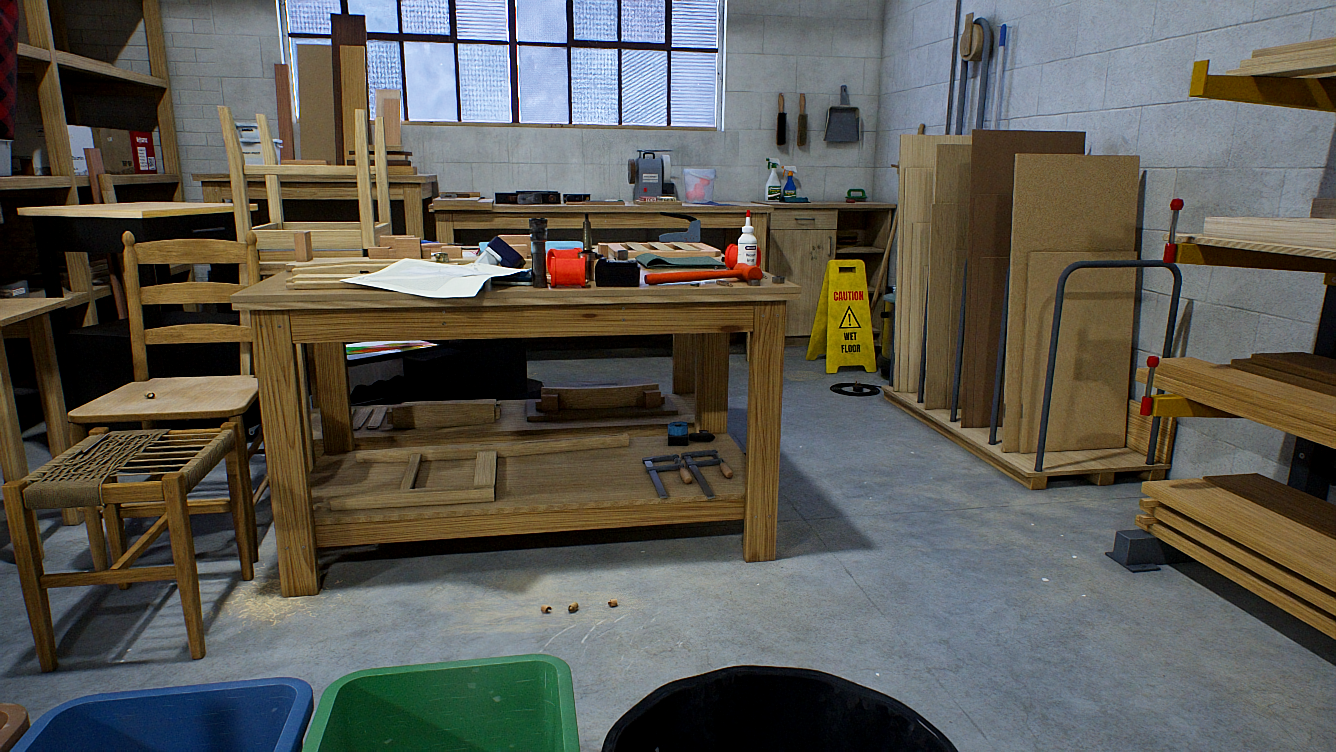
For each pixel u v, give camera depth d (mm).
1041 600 2248
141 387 2492
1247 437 2785
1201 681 1896
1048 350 3166
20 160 3711
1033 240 3113
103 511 2187
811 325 5372
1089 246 3158
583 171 5256
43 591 1850
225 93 4790
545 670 955
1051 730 1724
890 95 5306
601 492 2423
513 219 4554
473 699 951
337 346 2667
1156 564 2455
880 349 4962
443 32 5009
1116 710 1791
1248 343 2768
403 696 935
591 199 5306
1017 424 3206
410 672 931
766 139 5416
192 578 1888
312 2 4846
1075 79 3567
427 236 5067
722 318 2252
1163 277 3122
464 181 5141
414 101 5071
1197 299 2969
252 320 2036
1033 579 2363
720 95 5364
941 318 3735
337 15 4825
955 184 3674
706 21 5266
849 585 2318
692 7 5230
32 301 2477
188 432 2187
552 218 4590
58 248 2922
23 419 3731
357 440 2892
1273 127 2649
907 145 3927
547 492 2419
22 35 4242
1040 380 3177
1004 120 4091
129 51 4655
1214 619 2161
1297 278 2586
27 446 3378
